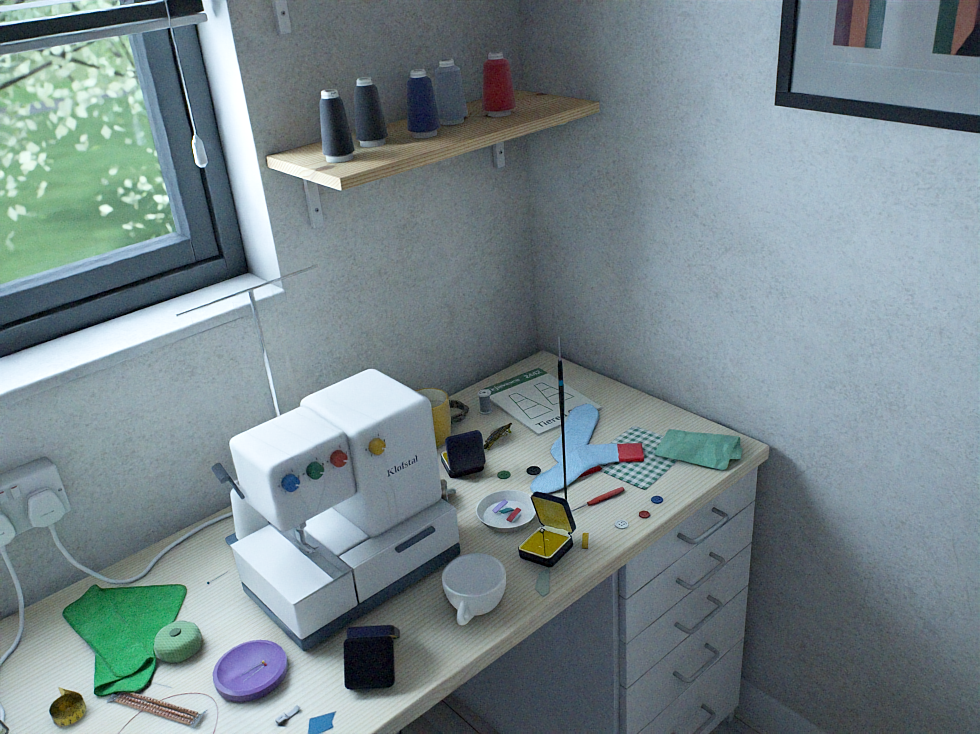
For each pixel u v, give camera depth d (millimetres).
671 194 1619
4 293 1400
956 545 1444
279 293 1552
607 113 1661
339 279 1648
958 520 1425
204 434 1559
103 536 1491
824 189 1390
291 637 1278
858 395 1479
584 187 1776
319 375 1685
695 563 1599
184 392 1509
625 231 1736
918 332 1360
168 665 1268
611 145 1683
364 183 1354
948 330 1323
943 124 1204
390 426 1270
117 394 1431
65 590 1426
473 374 1961
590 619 1555
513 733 1950
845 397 1500
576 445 1668
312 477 1207
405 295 1764
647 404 1790
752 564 1810
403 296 1761
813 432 1576
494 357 1989
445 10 1620
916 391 1398
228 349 1539
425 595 1355
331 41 1489
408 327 1795
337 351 1696
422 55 1617
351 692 1201
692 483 1551
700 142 1530
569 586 1349
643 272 1741
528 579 1369
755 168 1468
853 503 1567
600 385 1870
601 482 1573
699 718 1821
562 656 1673
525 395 1845
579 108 1609
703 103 1497
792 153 1408
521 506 1526
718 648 1777
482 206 1826
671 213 1635
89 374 1374
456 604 1284
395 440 1284
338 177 1325
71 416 1392
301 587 1245
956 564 1457
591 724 1685
